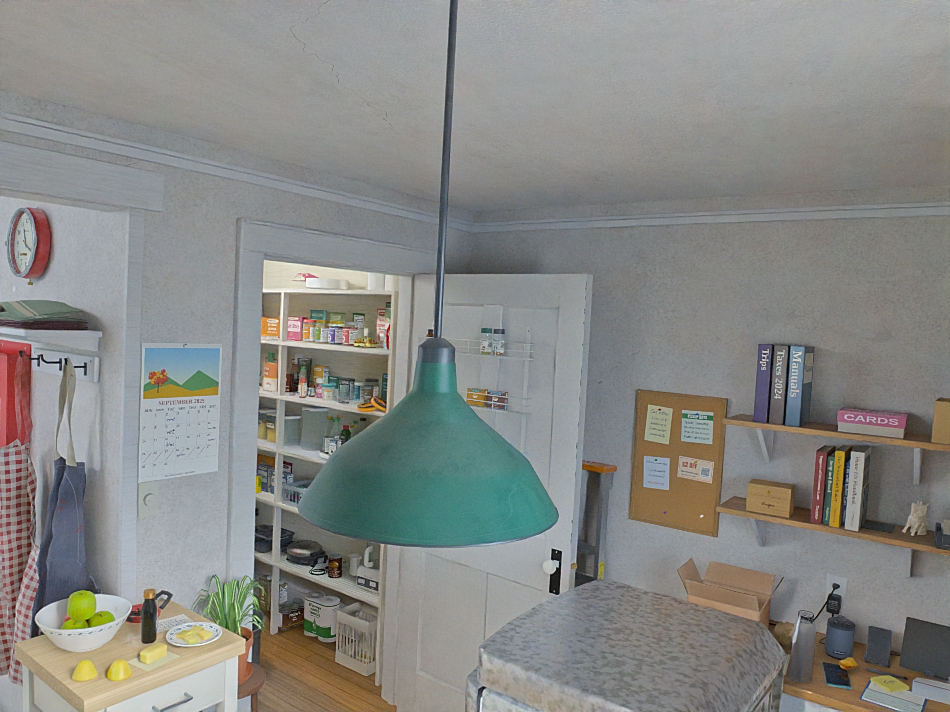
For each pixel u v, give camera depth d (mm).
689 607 2127
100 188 1936
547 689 1658
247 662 2302
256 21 1274
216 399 2309
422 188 2865
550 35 1279
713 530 2701
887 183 2298
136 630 1933
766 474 2600
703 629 1970
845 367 2439
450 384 904
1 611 2336
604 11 1167
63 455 2291
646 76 1461
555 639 1869
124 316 2031
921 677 2157
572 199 2941
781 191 2536
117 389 2066
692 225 2763
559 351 2619
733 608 2360
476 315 2879
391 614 3225
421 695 3063
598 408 3013
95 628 1743
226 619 2254
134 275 2038
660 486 2833
